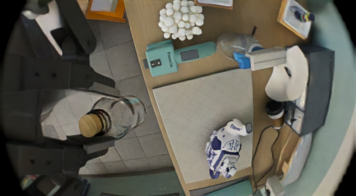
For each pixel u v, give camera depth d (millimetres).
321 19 319
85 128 93
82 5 488
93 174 1808
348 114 288
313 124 411
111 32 1160
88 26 70
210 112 483
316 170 460
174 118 484
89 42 73
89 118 93
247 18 385
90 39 73
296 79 371
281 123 474
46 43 1107
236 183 651
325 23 308
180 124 494
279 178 694
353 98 260
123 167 1758
